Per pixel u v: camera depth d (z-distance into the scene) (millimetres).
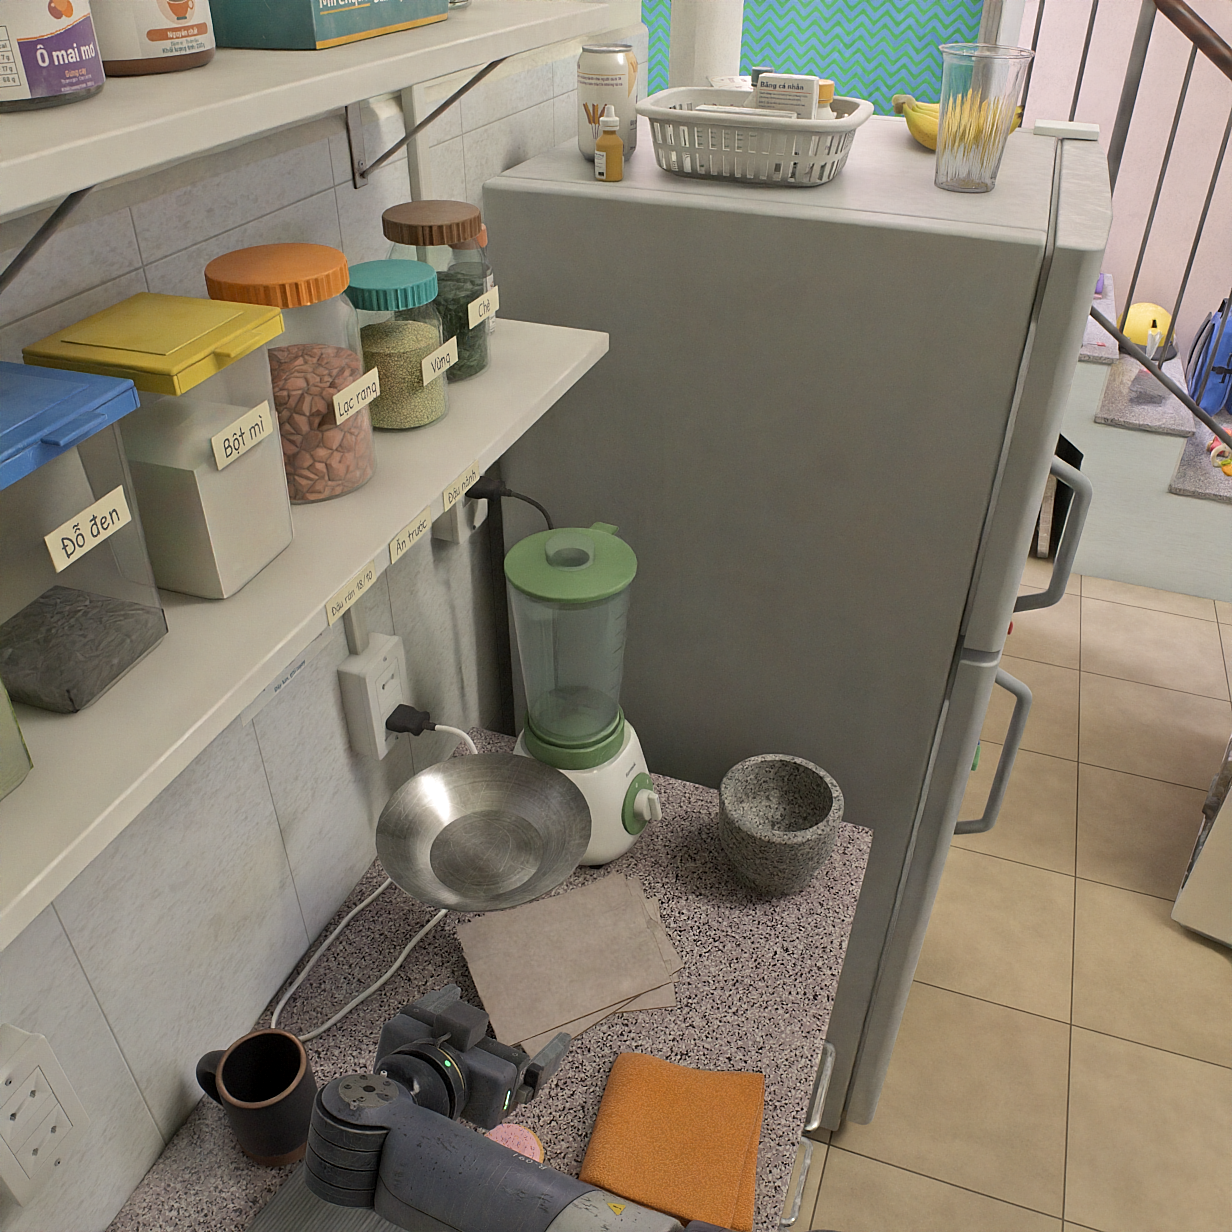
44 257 670
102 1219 921
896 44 2543
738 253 1067
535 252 1143
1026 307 998
